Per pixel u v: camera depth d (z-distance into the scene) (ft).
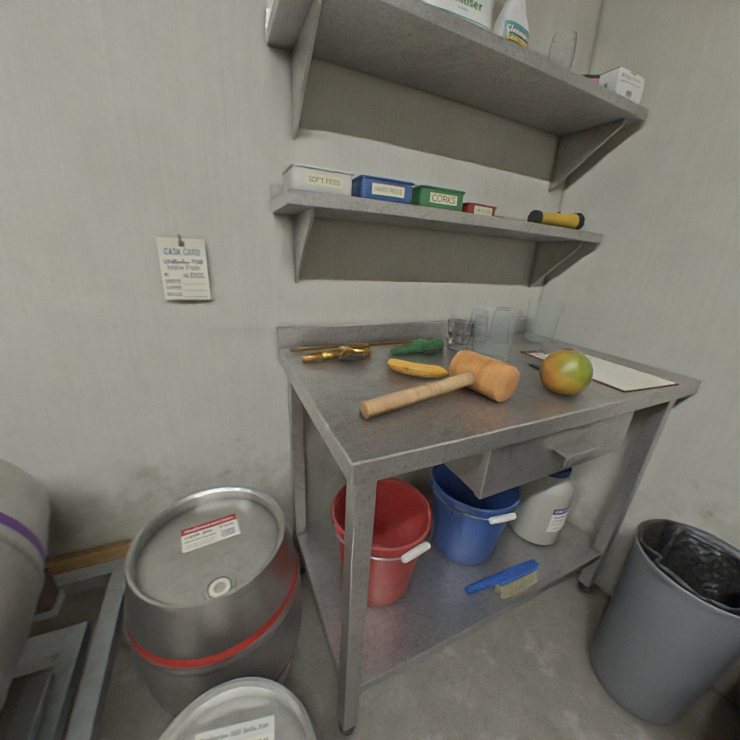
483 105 2.905
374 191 2.389
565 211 3.787
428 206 2.608
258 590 2.144
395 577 2.712
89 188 2.081
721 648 2.134
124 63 1.941
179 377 2.729
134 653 2.055
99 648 2.129
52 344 2.283
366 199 2.232
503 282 3.871
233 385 2.947
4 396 2.262
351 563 1.768
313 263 2.869
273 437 3.301
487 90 2.638
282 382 3.136
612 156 3.261
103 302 2.329
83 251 2.181
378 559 2.480
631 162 3.114
